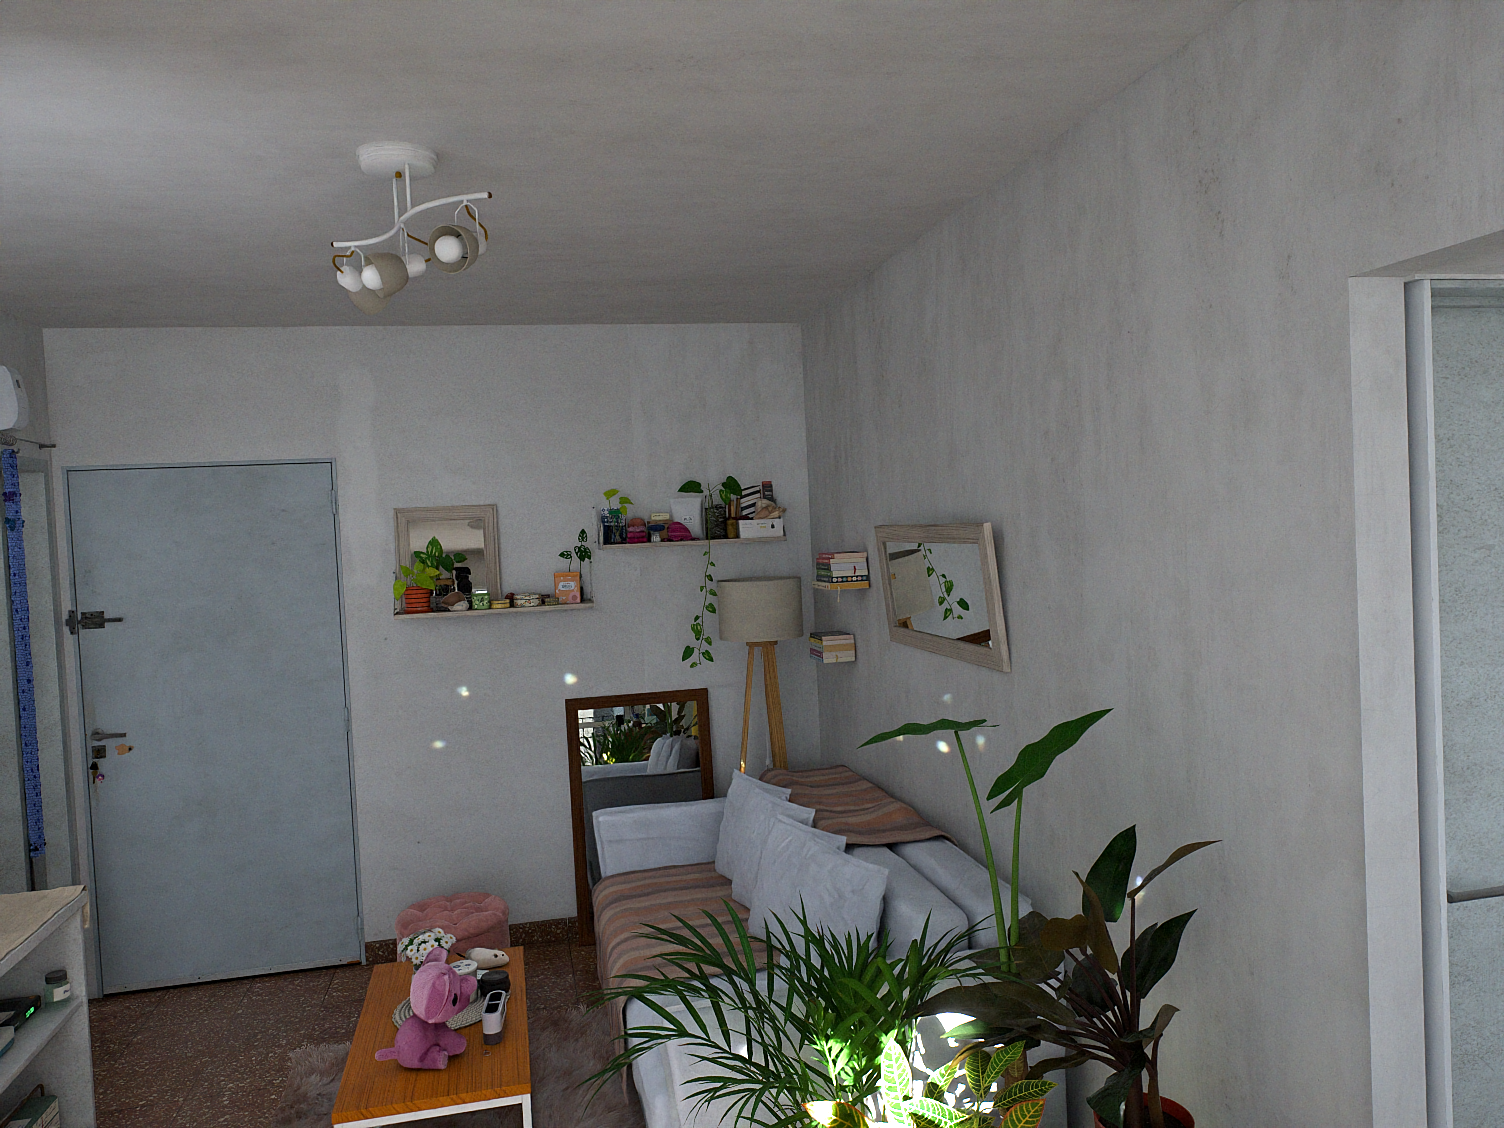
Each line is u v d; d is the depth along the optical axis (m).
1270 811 1.947
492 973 3.127
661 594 4.674
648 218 3.057
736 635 4.357
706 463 4.703
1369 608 1.724
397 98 2.143
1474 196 1.477
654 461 4.655
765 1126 2.251
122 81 2.007
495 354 4.503
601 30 1.893
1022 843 2.925
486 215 2.955
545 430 4.554
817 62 2.068
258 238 3.071
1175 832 2.235
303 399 4.347
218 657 4.299
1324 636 1.794
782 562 4.786
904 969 2.296
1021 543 2.837
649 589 4.662
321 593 4.376
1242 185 1.930
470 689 4.511
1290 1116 1.939
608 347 4.602
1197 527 2.109
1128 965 2.110
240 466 4.300
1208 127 2.012
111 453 4.202
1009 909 2.707
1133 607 2.341
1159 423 2.212
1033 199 2.675
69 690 4.189
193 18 1.782
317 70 1.999
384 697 4.439
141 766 4.247
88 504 4.187
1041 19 1.932
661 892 3.802
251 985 4.285
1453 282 1.717
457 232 2.303
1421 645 1.747
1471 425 1.853
